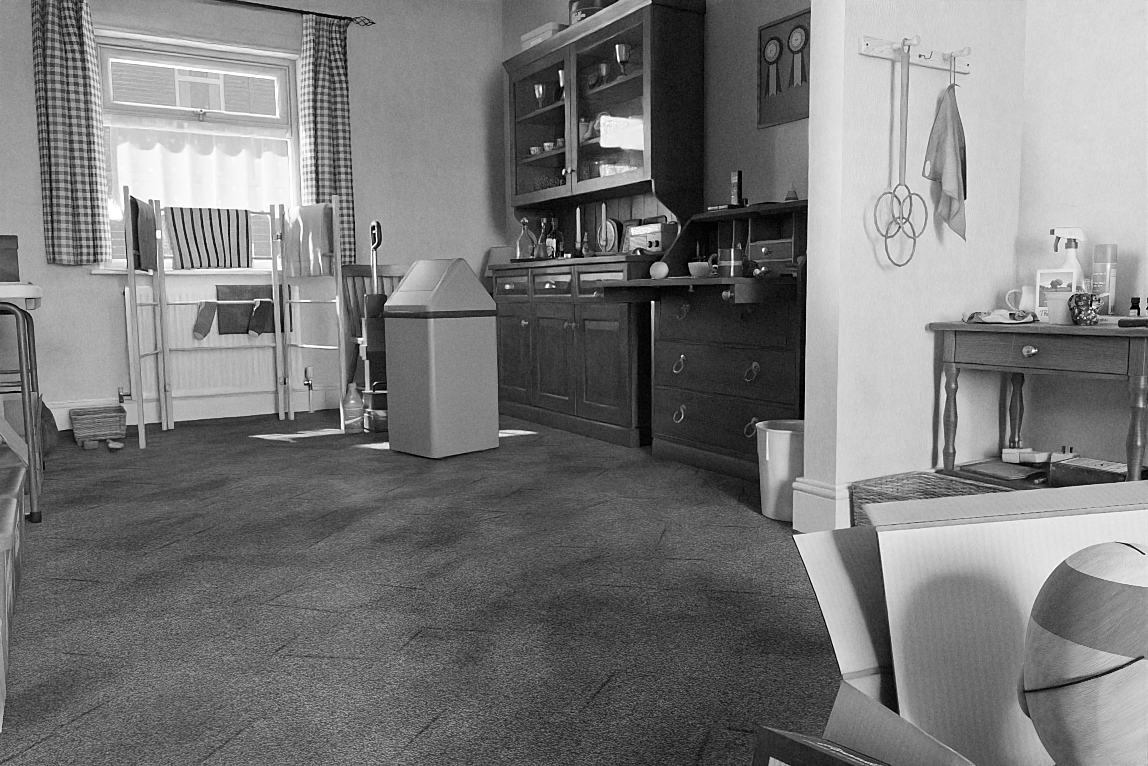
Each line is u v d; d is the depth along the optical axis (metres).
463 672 1.592
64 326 4.499
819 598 0.911
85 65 4.304
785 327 2.943
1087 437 2.565
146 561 2.282
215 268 4.832
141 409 3.963
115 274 4.561
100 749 1.336
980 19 2.531
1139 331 2.005
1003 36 2.593
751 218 3.441
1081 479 2.214
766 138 3.631
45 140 4.256
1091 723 0.668
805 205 3.087
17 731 1.394
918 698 0.868
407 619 1.854
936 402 2.570
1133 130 2.404
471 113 5.574
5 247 2.852
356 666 1.623
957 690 0.865
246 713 1.445
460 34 5.492
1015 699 0.860
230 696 1.507
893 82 2.361
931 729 0.865
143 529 2.596
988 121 2.589
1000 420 2.745
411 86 5.354
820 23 2.316
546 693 1.505
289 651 1.695
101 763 1.296
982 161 2.590
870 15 2.294
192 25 4.677
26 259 4.389
